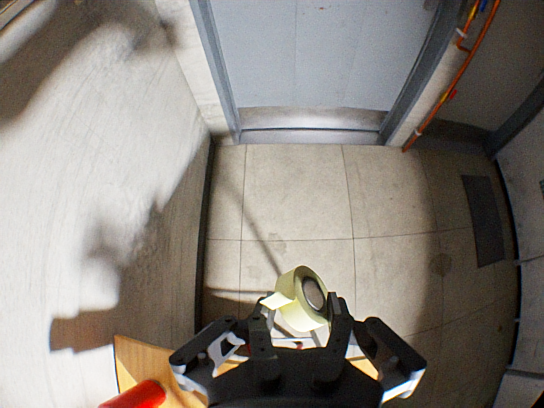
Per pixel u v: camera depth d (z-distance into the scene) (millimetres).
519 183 876
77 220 342
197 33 658
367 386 65
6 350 88
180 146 873
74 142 328
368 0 563
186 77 864
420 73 786
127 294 482
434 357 786
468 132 1189
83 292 327
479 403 464
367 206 1183
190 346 100
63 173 304
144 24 486
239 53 875
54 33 196
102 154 422
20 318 149
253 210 1222
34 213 231
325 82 1024
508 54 471
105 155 433
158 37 586
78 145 341
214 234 1186
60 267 278
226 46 835
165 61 669
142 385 286
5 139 159
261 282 1076
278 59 907
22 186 204
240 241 1163
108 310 393
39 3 120
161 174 721
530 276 653
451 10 415
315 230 1158
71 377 202
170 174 790
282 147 1360
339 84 1026
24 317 159
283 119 1323
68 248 308
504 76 614
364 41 758
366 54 823
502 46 456
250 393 70
